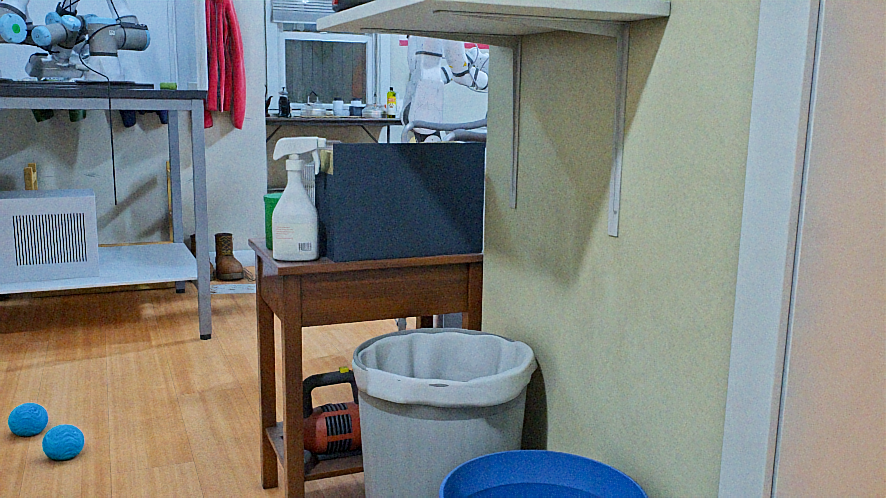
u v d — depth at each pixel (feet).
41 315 10.755
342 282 5.151
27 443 6.856
